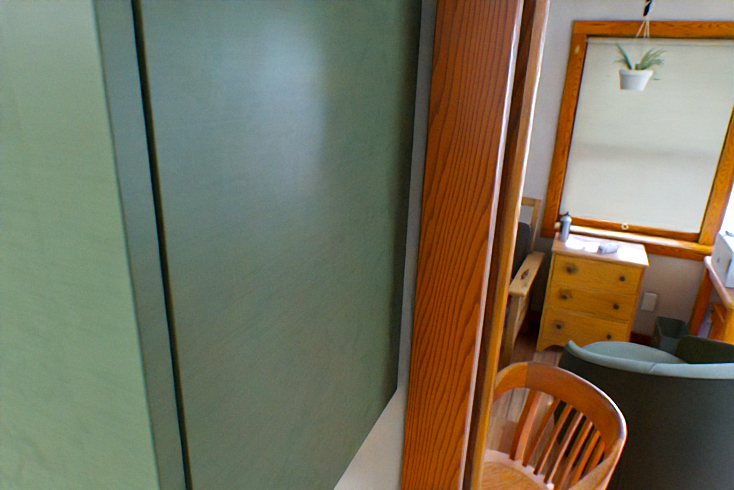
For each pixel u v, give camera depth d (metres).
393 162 0.498
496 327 0.622
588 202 3.495
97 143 0.204
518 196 0.565
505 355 3.099
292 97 0.312
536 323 3.808
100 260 0.226
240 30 0.257
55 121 0.210
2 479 0.345
